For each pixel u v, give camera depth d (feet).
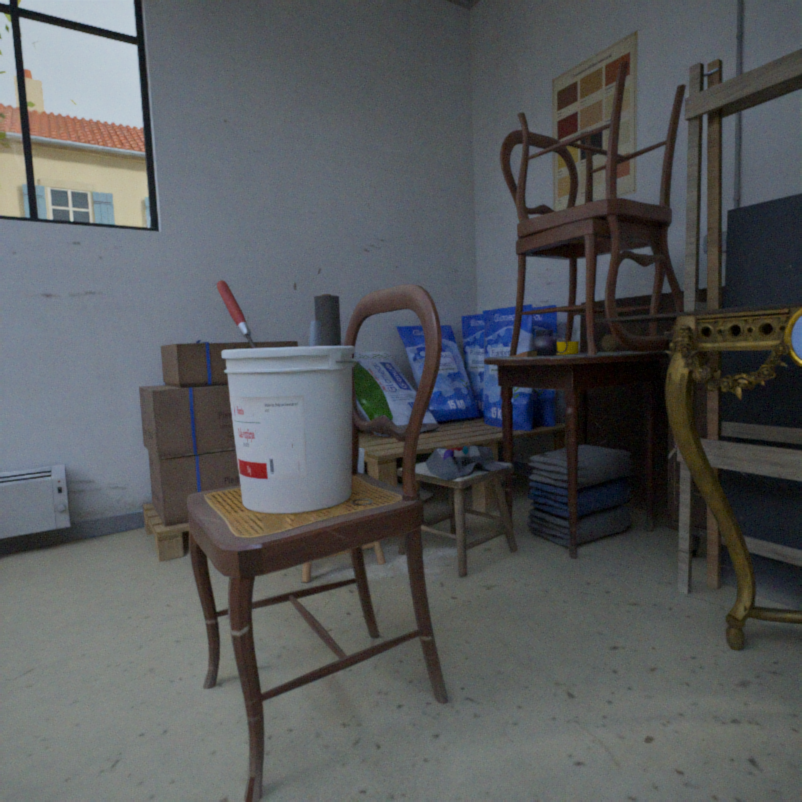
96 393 7.657
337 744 3.453
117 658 4.544
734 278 5.291
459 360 10.472
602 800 2.957
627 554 6.365
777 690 3.822
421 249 10.456
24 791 3.167
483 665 4.252
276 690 3.117
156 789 3.146
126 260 7.766
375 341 10.025
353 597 5.512
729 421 5.385
